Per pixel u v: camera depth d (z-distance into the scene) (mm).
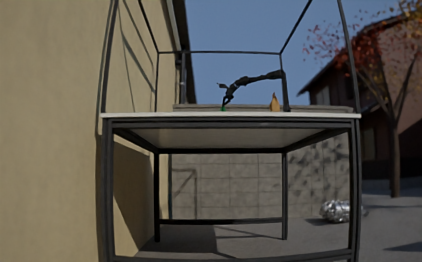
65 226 1013
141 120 1320
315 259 1255
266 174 4130
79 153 1201
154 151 2484
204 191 4080
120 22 1745
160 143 2330
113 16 1389
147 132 1773
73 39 1085
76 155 1168
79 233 1140
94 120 1390
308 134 1893
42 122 877
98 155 1446
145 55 2596
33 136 817
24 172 755
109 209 1260
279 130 1727
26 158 771
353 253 1249
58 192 982
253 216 4043
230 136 1964
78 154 1190
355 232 1264
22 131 750
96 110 1416
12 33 649
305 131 1767
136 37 2211
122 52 1847
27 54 749
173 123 1321
